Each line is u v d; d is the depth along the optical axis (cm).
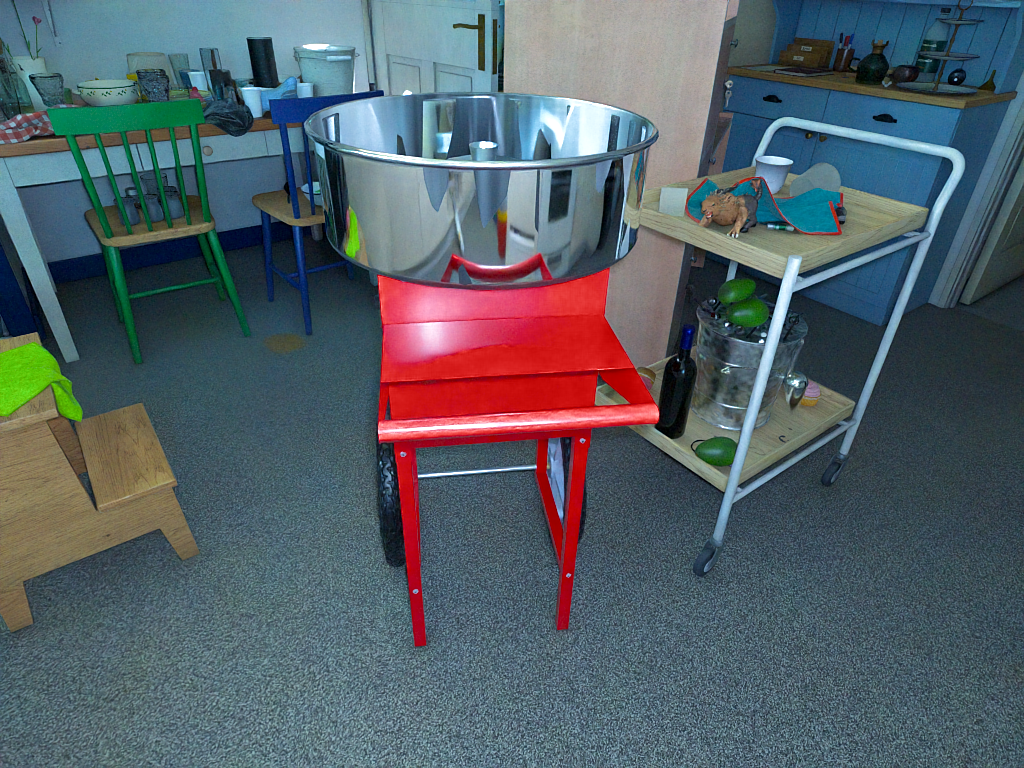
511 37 181.0
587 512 169.6
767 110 275.8
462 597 145.5
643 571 153.2
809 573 154.0
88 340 239.8
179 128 210.9
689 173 181.9
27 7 236.6
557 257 83.3
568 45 176.6
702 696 126.9
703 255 310.9
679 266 196.5
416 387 99.6
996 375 234.9
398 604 143.5
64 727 118.6
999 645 138.4
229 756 115.0
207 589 145.6
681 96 172.8
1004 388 227.4
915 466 189.3
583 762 115.7
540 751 117.1
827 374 232.5
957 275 273.9
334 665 130.5
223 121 216.2
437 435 73.2
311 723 120.4
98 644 133.2
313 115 94.2
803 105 262.8
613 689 127.7
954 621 143.4
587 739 119.2
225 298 271.5
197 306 265.9
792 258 110.9
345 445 190.8
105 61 257.3
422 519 165.9
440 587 147.7
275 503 169.5
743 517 169.5
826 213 136.1
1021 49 227.1
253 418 201.1
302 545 157.4
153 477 140.2
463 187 76.0
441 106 116.0
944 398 220.9
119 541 140.4
